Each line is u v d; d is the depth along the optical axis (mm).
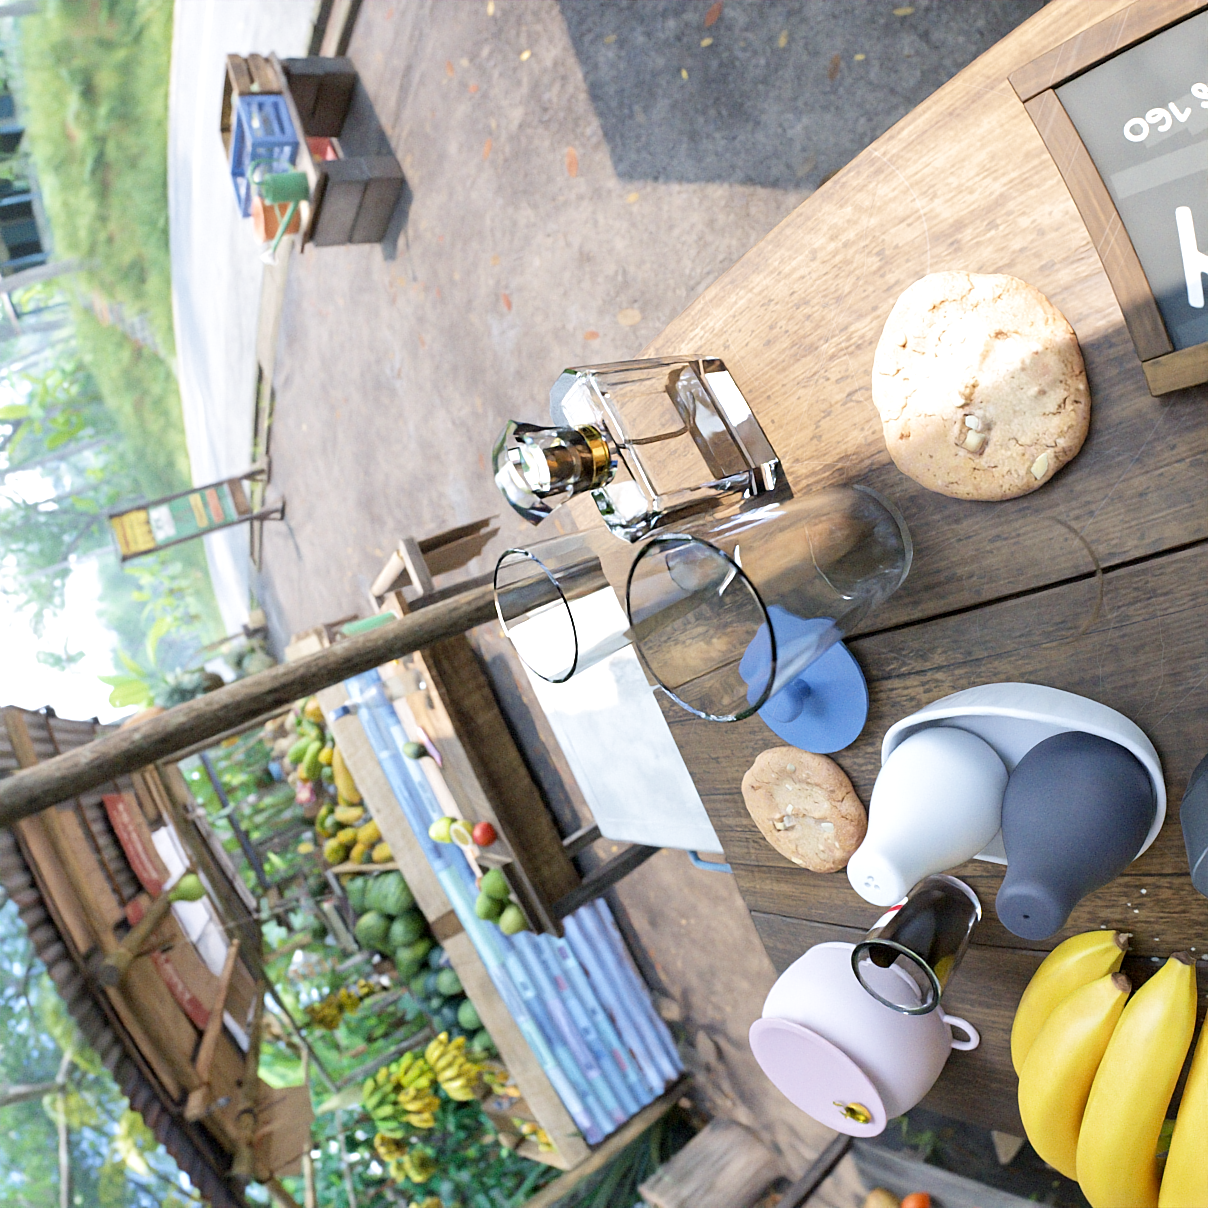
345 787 2602
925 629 257
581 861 2956
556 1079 2643
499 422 2132
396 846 2574
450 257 2004
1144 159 121
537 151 1488
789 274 244
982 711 205
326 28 2112
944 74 721
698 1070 2779
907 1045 291
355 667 1172
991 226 173
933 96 165
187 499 5291
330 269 2912
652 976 2842
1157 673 180
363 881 2857
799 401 266
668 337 310
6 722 1838
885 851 210
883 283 214
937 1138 1587
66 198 7870
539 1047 2643
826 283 232
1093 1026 181
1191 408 145
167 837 3789
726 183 1127
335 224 2121
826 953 361
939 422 211
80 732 2909
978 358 189
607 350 1595
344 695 2615
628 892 2678
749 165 1069
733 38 949
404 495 3058
